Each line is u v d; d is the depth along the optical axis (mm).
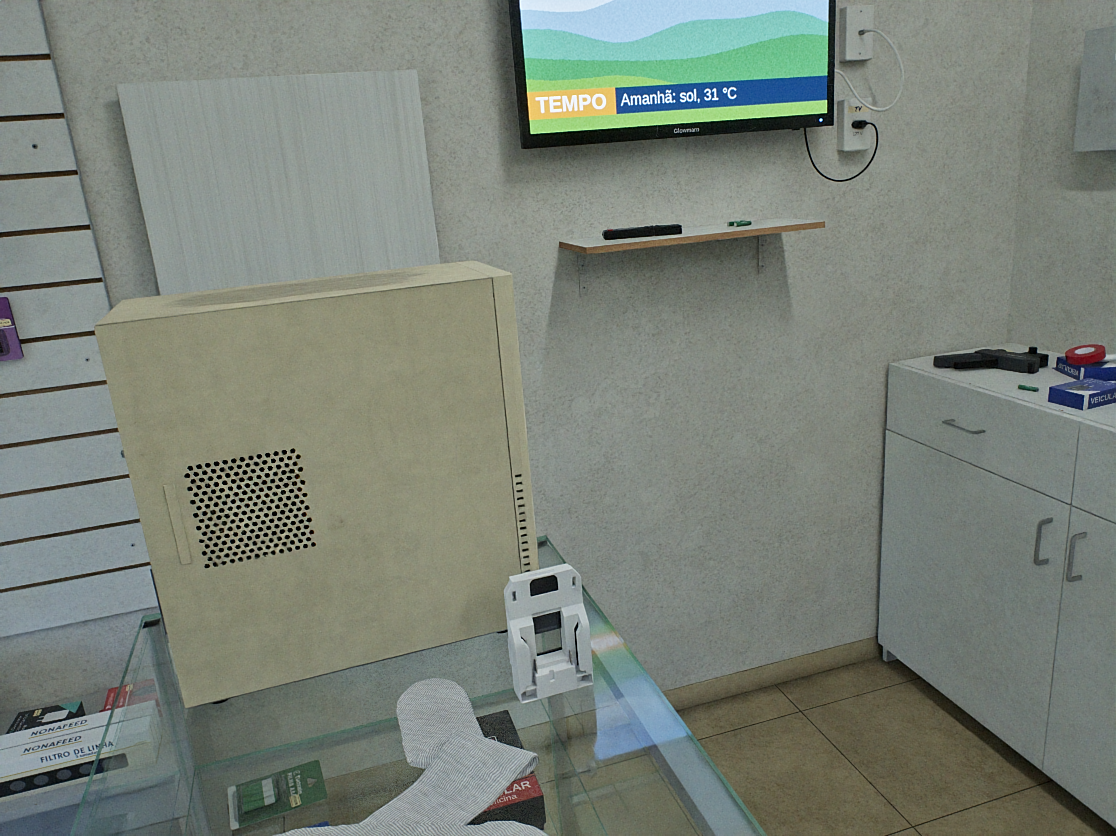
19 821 1887
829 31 1883
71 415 1696
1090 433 1683
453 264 1016
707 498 2211
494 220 1862
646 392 2080
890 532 2348
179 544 839
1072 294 2138
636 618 2243
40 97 1544
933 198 2177
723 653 2359
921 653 2302
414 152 1733
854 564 2415
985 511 1990
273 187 1671
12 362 1641
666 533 2202
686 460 2163
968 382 2012
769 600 2358
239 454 838
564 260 1932
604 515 2134
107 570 1808
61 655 1830
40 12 1510
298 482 864
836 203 2099
